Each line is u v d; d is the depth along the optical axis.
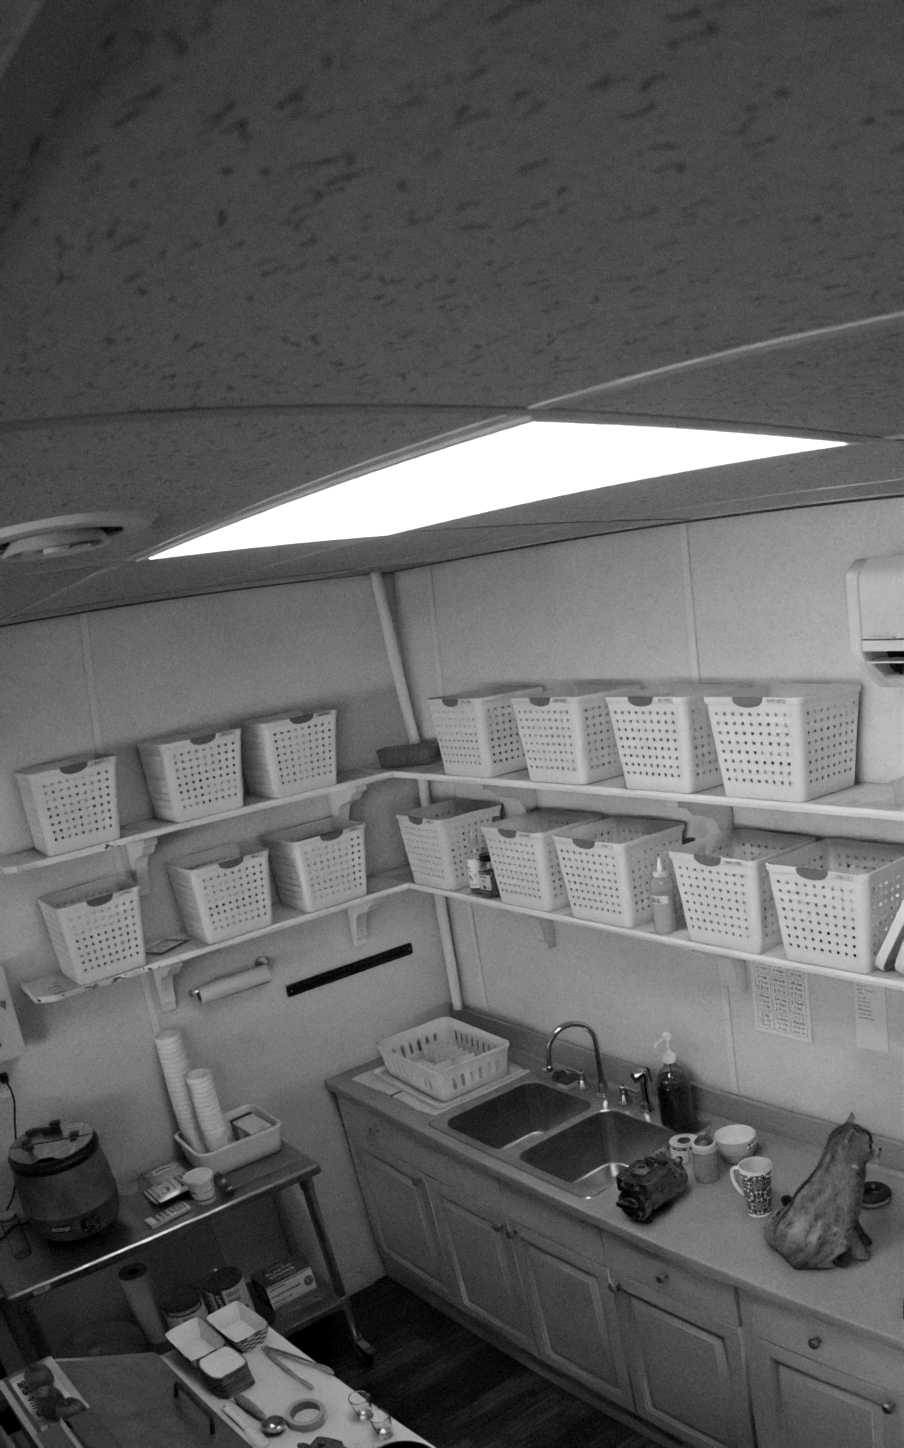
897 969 2.516
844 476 1.980
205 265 0.418
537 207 0.435
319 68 0.263
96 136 0.260
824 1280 2.486
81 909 2.758
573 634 3.291
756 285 0.615
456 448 1.121
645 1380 2.972
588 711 2.984
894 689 2.633
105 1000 3.072
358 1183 3.897
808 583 2.715
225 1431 1.902
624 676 3.193
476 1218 3.333
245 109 0.277
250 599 3.387
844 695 2.613
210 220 0.366
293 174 0.342
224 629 3.323
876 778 2.725
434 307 0.576
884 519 2.536
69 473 0.827
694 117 0.354
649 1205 2.761
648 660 3.118
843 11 0.273
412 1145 3.472
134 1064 3.159
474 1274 3.447
